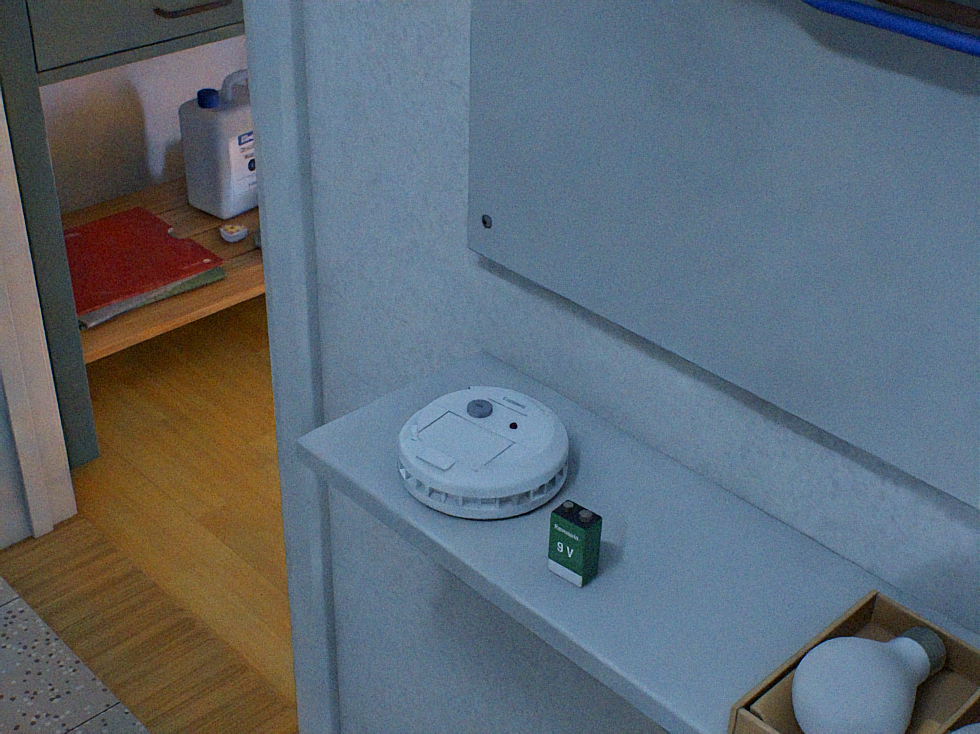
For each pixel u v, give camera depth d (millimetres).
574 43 809
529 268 915
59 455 2213
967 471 713
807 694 664
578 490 872
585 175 843
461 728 1255
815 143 708
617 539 832
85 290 2490
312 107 1066
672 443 901
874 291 715
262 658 2020
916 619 745
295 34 1033
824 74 689
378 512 867
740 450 857
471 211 939
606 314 875
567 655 769
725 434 861
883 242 700
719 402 855
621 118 803
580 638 758
